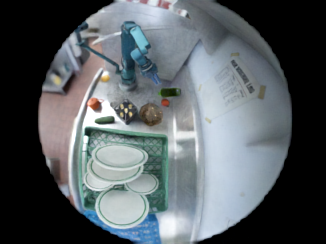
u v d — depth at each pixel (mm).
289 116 63
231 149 238
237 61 210
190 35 346
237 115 234
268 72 108
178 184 444
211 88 366
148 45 246
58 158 583
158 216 331
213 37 248
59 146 678
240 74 210
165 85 728
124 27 208
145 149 493
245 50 163
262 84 136
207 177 309
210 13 131
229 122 265
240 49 182
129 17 220
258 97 154
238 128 225
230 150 241
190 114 450
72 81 1085
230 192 177
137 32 217
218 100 324
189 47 432
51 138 619
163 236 243
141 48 247
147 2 1121
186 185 369
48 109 682
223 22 139
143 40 233
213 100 353
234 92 244
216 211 183
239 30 105
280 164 65
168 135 577
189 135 436
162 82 729
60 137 733
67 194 413
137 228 233
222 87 301
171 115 640
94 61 1449
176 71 675
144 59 294
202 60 424
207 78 393
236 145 222
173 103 681
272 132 109
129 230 207
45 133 555
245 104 203
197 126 406
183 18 253
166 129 588
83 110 388
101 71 519
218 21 164
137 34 221
